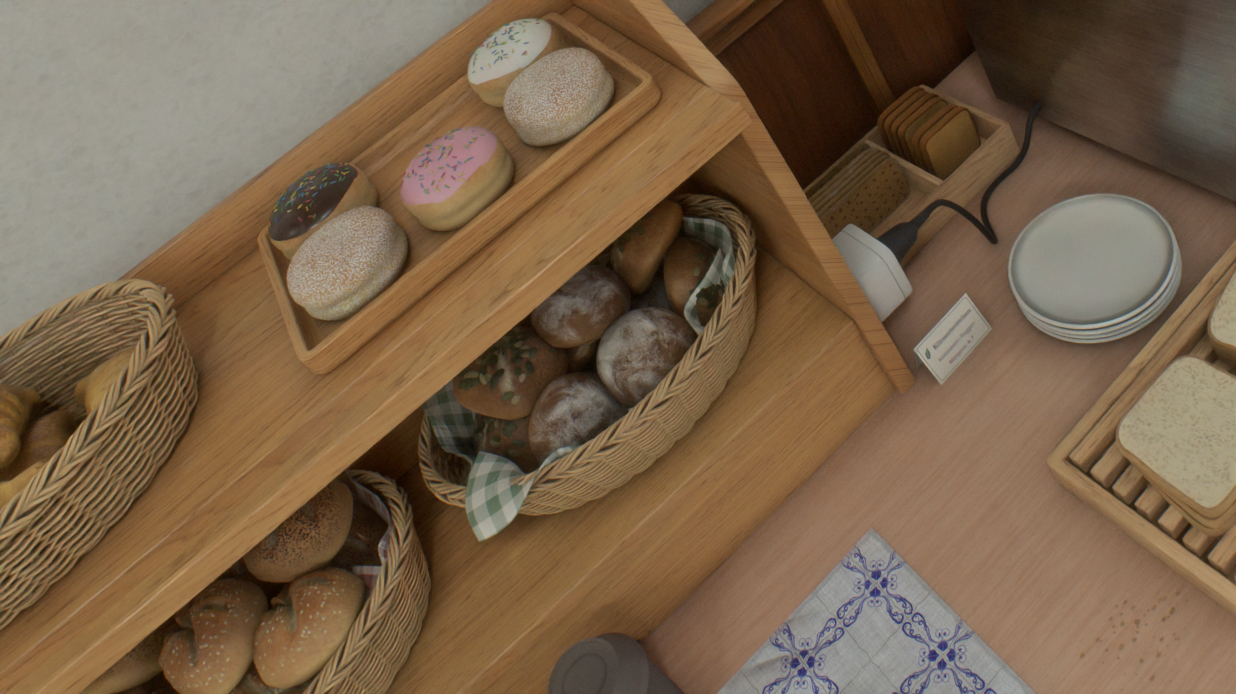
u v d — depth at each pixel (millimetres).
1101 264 969
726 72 785
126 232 854
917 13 1303
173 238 828
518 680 814
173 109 854
